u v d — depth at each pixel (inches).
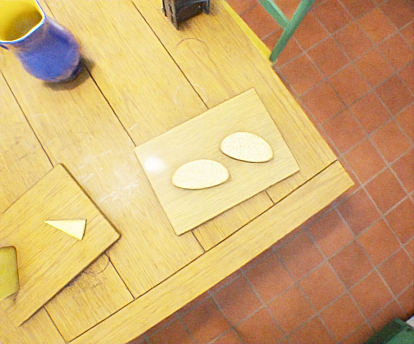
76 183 20.15
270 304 47.99
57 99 21.57
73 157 20.98
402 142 51.93
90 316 19.49
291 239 49.48
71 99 21.57
